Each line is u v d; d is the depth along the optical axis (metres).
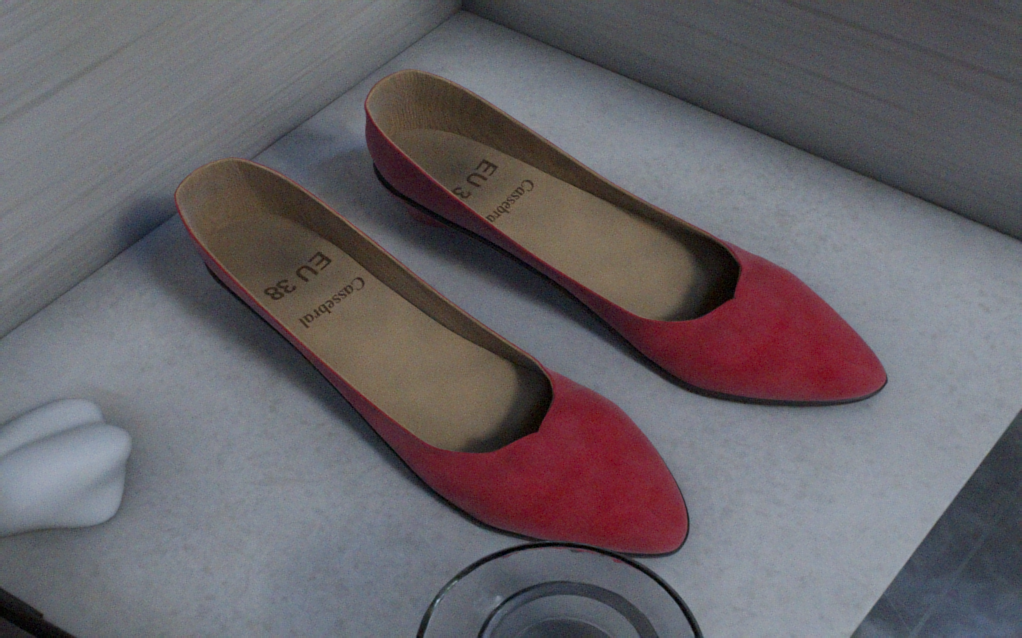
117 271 0.481
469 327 0.420
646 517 0.375
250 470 0.418
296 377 0.443
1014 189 0.445
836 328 0.416
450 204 0.426
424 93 0.443
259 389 0.440
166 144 0.463
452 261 0.475
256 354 0.451
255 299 0.394
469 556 0.393
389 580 0.389
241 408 0.435
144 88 0.429
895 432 0.415
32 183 0.416
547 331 0.450
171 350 0.454
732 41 0.472
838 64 0.445
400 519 0.403
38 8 0.363
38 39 0.372
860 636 0.758
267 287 0.429
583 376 0.436
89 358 0.454
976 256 0.463
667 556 0.382
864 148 0.479
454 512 0.404
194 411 0.435
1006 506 0.810
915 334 0.441
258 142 0.515
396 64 0.554
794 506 0.399
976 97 0.415
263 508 0.408
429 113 0.458
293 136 0.526
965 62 0.404
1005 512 0.808
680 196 0.491
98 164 0.438
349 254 0.435
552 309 0.457
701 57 0.493
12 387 0.447
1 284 0.440
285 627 0.380
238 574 0.393
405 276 0.419
